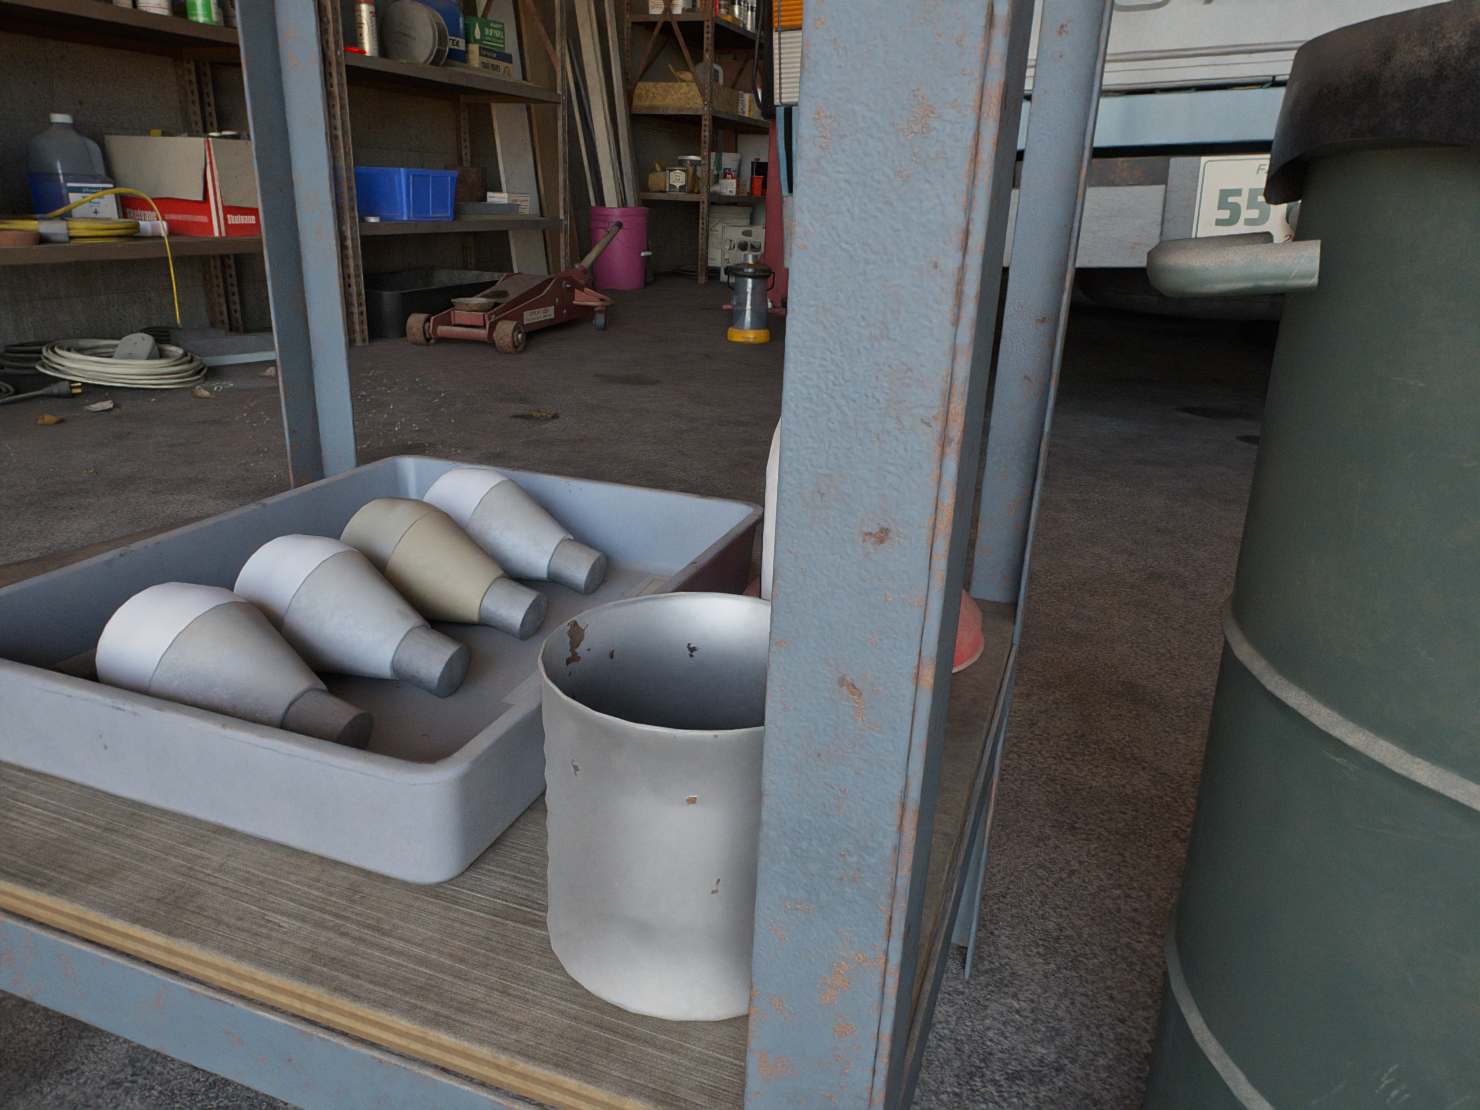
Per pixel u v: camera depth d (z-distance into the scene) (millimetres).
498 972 291
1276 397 335
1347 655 293
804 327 173
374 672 431
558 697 262
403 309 3012
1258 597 338
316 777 316
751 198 5683
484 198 3789
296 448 689
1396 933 290
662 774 250
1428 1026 287
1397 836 285
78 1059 547
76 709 347
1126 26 1508
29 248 1967
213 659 367
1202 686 1027
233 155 2442
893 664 187
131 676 364
